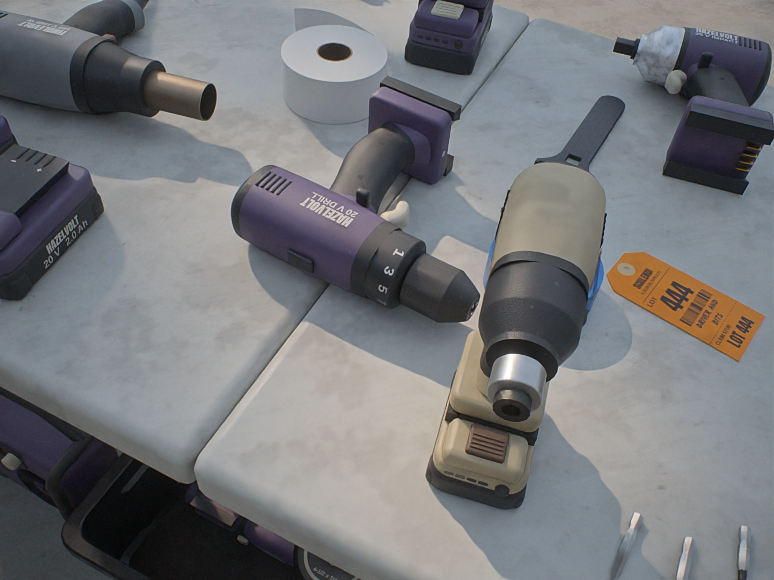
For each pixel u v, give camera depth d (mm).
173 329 542
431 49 783
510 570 440
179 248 596
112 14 760
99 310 548
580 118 759
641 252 631
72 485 1102
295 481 468
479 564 441
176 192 641
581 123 745
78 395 500
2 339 525
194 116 665
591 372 542
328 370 527
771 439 515
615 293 597
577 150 714
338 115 715
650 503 476
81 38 663
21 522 1185
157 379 512
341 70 700
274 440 487
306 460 479
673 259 629
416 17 764
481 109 757
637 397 530
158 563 1152
